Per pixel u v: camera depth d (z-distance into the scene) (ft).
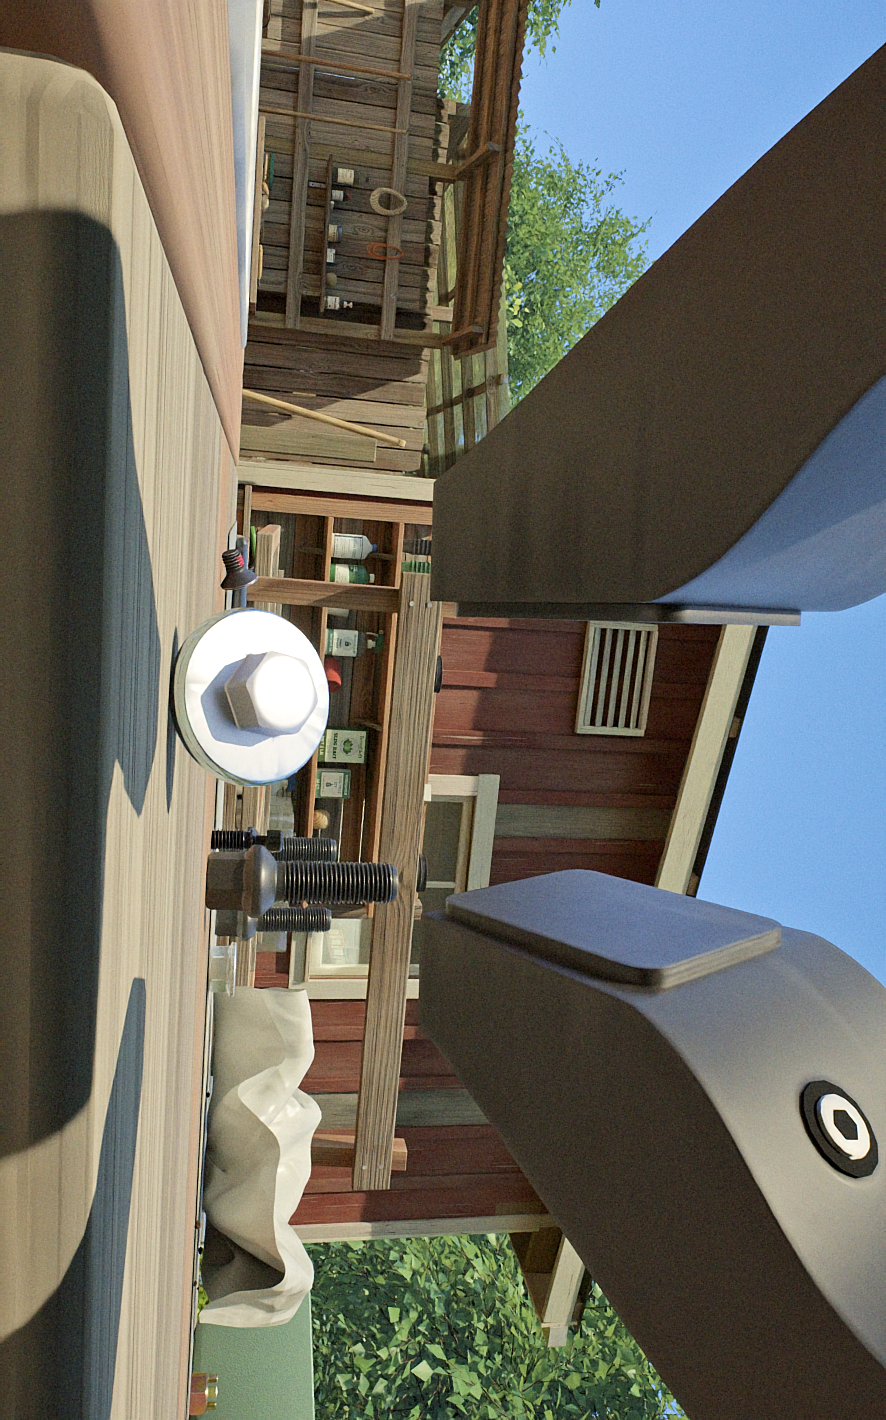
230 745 0.333
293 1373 1.890
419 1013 0.236
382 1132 5.946
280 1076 1.775
